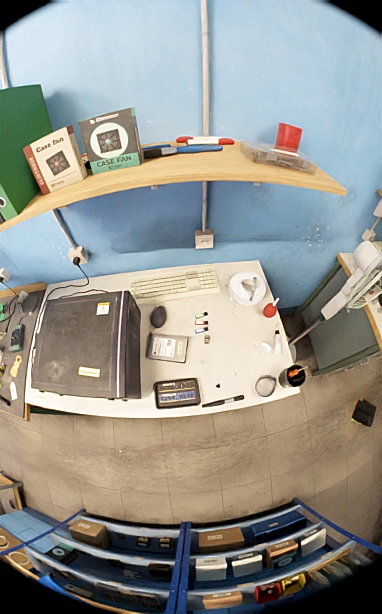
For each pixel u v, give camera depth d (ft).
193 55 0.671
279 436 3.604
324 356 3.981
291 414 3.890
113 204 2.025
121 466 3.273
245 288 2.847
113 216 2.174
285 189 2.010
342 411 3.645
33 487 2.231
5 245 2.051
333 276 3.591
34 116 0.674
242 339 2.414
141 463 3.365
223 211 2.310
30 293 3.021
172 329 2.525
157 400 2.009
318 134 1.280
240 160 1.069
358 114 0.842
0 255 2.174
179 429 3.901
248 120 1.282
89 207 1.984
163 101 1.091
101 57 0.535
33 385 1.526
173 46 0.569
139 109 1.128
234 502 2.659
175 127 1.346
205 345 2.392
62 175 0.920
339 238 2.782
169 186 1.938
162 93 1.015
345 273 3.146
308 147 1.458
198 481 3.098
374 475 1.927
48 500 2.101
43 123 0.821
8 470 2.266
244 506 2.547
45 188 0.945
